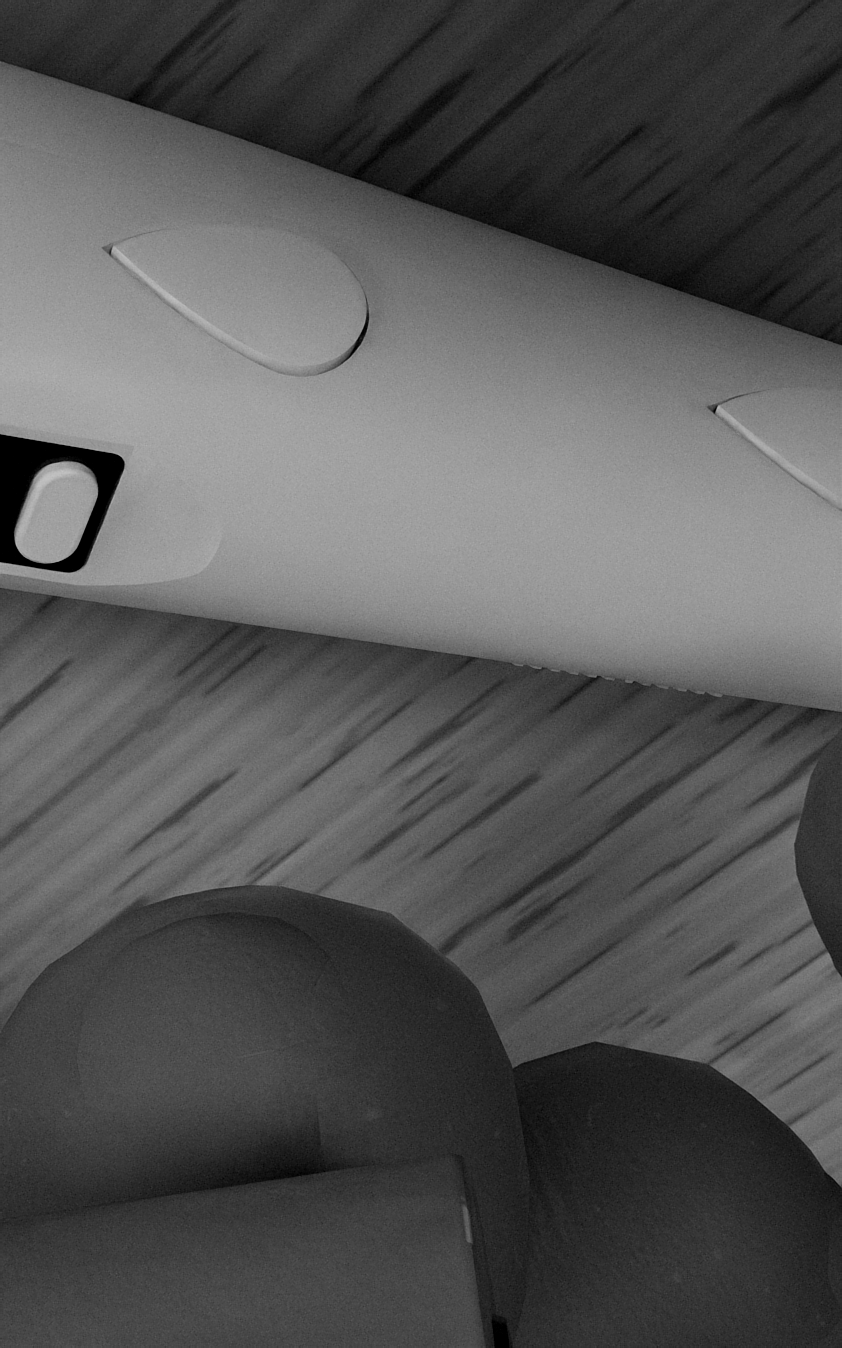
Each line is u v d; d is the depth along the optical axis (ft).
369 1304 0.401
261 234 0.733
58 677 0.896
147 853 0.936
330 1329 0.400
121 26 0.774
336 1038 0.508
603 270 0.785
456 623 0.754
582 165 0.796
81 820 0.928
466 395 0.735
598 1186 0.542
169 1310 0.403
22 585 0.734
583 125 0.789
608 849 0.933
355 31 0.774
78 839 0.933
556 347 0.750
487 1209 0.522
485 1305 0.406
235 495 0.720
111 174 0.729
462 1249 0.405
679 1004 0.971
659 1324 0.533
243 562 0.730
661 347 0.764
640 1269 0.535
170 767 0.916
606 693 0.898
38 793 0.922
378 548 0.734
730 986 0.966
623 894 0.944
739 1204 0.543
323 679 0.896
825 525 0.762
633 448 0.747
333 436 0.723
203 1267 0.408
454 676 0.895
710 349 0.771
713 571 0.757
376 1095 0.507
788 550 0.760
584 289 0.770
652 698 0.899
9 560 0.724
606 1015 0.974
